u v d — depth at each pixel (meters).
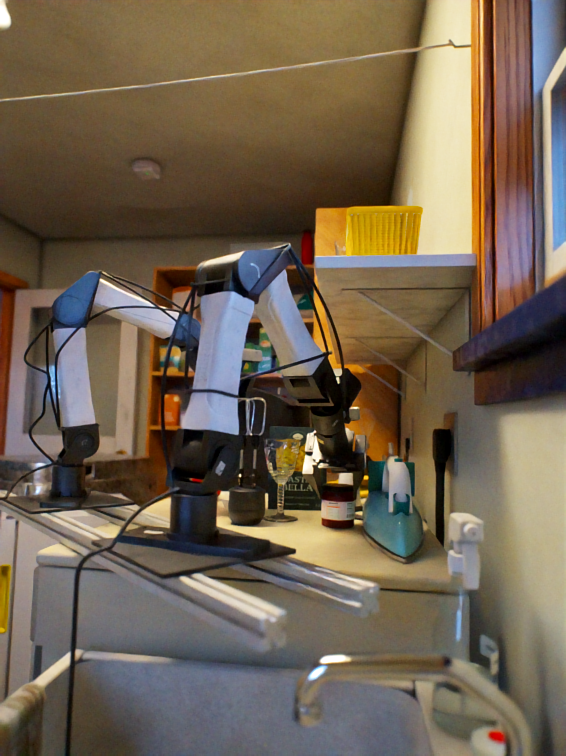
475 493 0.849
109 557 0.711
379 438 2.149
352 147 2.397
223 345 0.725
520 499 0.625
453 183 1.074
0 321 3.532
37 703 0.608
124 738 0.690
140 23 1.677
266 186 2.817
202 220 3.321
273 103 2.081
